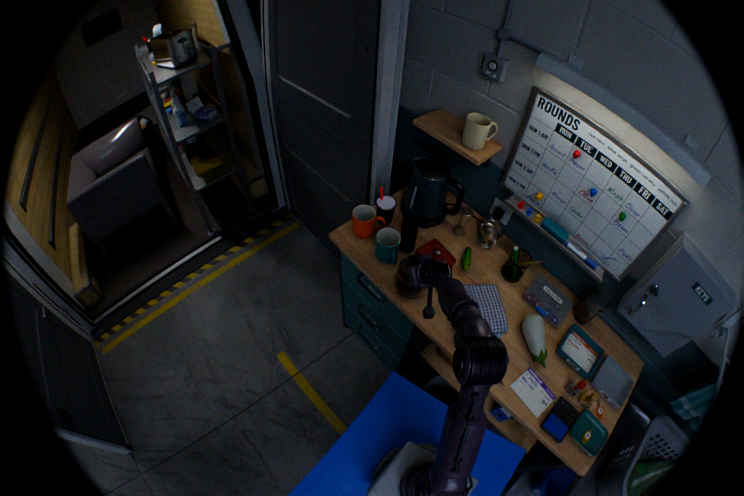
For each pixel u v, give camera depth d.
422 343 1.389
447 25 0.908
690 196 0.567
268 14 1.182
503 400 0.845
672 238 0.664
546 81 0.776
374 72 0.969
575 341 0.948
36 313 1.008
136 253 2.090
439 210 1.194
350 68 1.041
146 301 1.868
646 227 0.719
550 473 1.055
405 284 0.991
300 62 1.239
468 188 1.269
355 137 1.234
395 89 1.031
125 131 1.957
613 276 0.884
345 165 1.424
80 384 1.139
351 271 1.289
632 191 0.713
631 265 0.808
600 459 0.819
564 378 0.879
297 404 1.593
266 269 2.099
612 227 0.821
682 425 0.770
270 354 1.755
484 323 0.475
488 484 0.723
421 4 0.922
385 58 0.910
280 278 2.066
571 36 0.632
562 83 0.740
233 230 2.275
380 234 1.100
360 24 0.868
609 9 0.499
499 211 1.160
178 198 2.453
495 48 0.837
